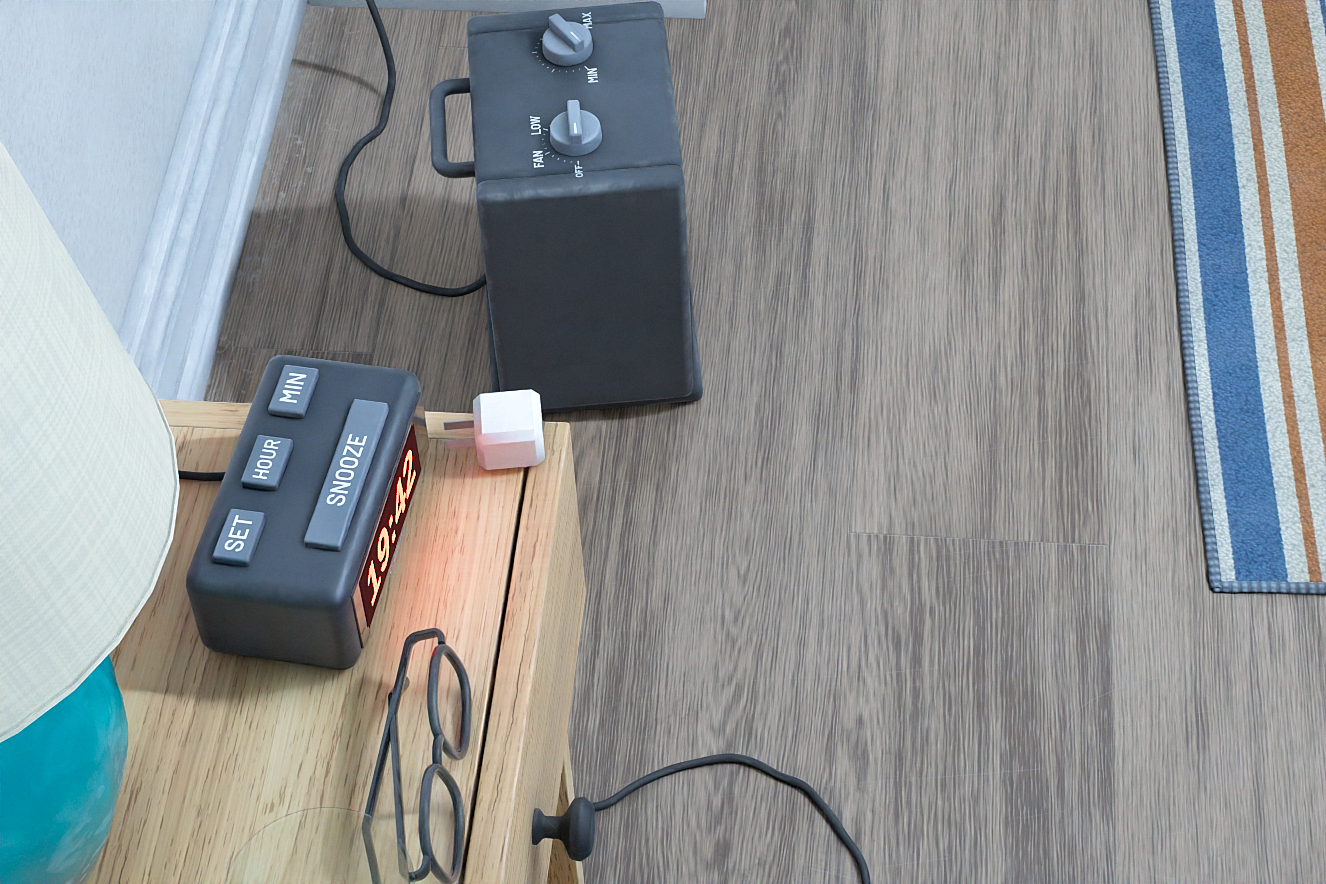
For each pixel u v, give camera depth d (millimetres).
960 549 2045
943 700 1958
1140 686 1960
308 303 2231
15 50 1761
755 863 1877
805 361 2171
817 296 2215
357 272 2251
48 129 1836
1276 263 2215
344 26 2447
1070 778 1912
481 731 1284
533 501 1373
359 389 1341
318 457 1314
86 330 1002
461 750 1266
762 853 1882
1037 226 2257
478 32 2052
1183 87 2351
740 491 2088
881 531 2058
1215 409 2117
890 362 2167
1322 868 1859
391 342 2200
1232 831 1880
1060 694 1958
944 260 2236
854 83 2375
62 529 984
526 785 1300
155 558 1046
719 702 1964
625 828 1899
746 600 2021
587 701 1969
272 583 1267
